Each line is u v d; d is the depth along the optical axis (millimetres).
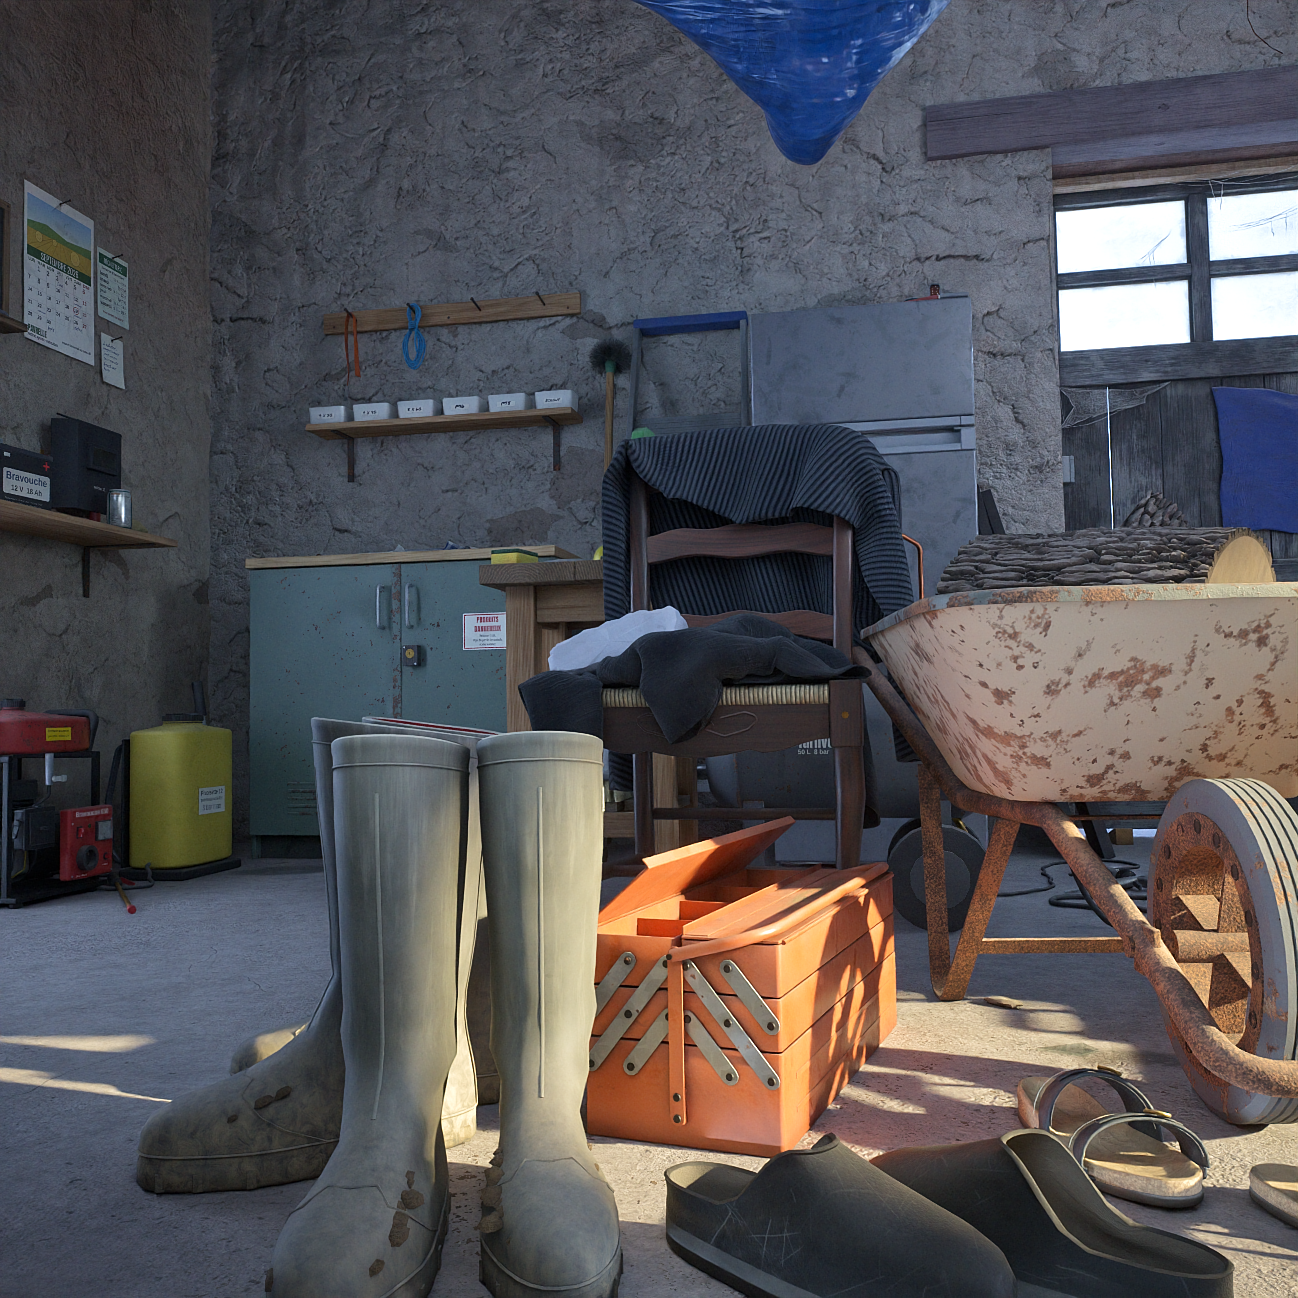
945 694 1477
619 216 4093
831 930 1355
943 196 3878
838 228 3936
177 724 3379
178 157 4192
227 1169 1106
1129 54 3785
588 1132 1240
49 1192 1114
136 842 3270
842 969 1393
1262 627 1236
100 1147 1228
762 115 4001
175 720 3377
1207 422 3995
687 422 3865
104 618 3736
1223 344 3972
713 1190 1004
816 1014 1286
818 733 1735
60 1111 1344
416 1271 872
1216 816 1239
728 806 2495
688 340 4020
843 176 3939
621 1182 1115
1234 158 3923
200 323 4302
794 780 2396
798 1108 1208
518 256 4144
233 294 4353
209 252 4387
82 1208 1076
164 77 4128
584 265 4106
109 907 2815
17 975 2073
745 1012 1183
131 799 3287
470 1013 1346
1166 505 1787
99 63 3793
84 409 3682
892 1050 1530
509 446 4116
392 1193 890
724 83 4043
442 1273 939
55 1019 1761
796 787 2402
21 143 3437
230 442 4327
